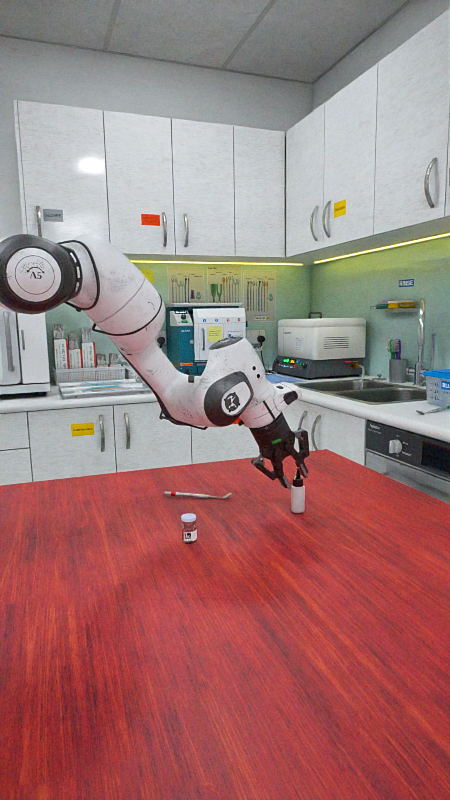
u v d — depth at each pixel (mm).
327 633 680
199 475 1379
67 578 840
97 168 2242
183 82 2632
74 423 2029
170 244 2400
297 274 3005
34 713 551
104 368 2485
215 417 902
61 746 508
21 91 2386
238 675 603
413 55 1682
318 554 906
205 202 2429
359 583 805
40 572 862
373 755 490
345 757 488
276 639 669
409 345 2286
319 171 2258
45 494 1252
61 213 2217
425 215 1684
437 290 2105
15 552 939
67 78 2445
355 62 2504
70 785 465
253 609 739
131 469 2137
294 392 1007
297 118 2873
